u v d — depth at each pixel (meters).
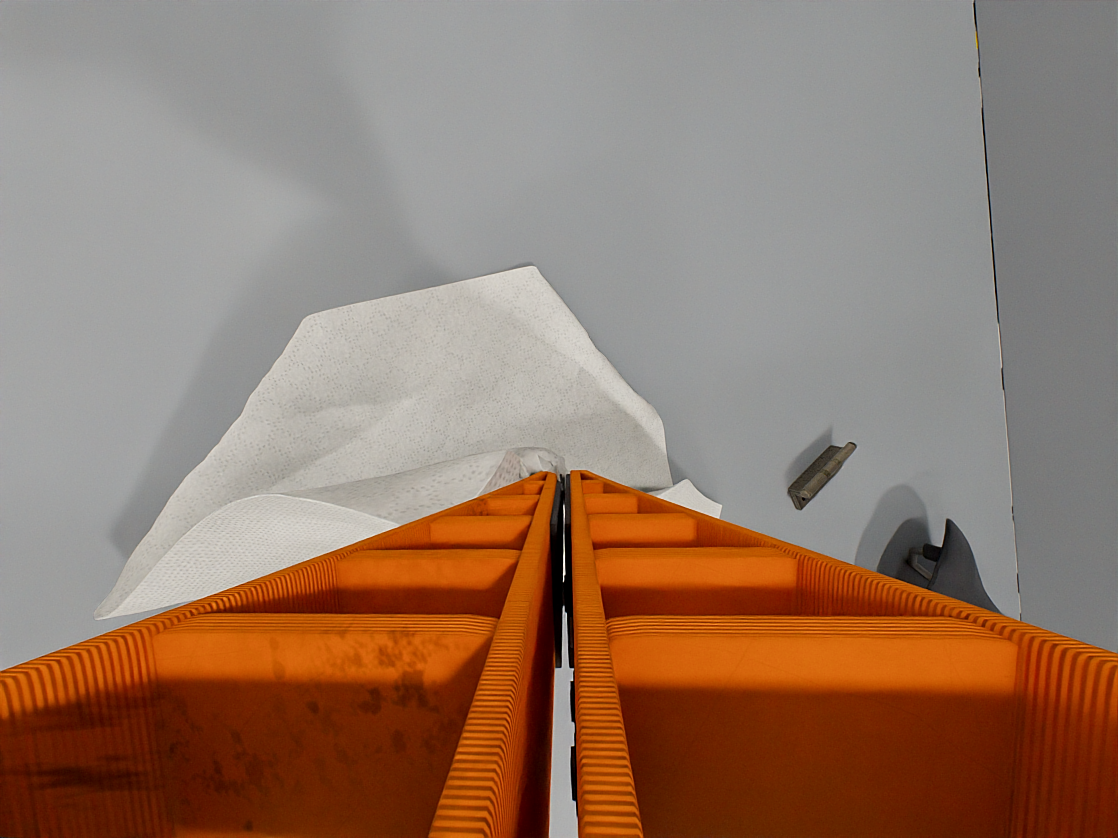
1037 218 0.415
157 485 0.194
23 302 0.171
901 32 0.360
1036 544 0.526
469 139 0.232
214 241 0.193
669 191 0.286
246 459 0.199
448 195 0.231
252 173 0.196
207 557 0.150
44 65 0.167
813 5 0.318
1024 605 0.565
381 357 0.225
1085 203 0.387
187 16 0.182
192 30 0.183
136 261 0.183
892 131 0.369
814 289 0.351
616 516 0.056
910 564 0.445
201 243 0.191
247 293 0.200
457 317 0.238
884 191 0.373
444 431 0.242
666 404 0.303
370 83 0.211
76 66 0.170
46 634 0.184
